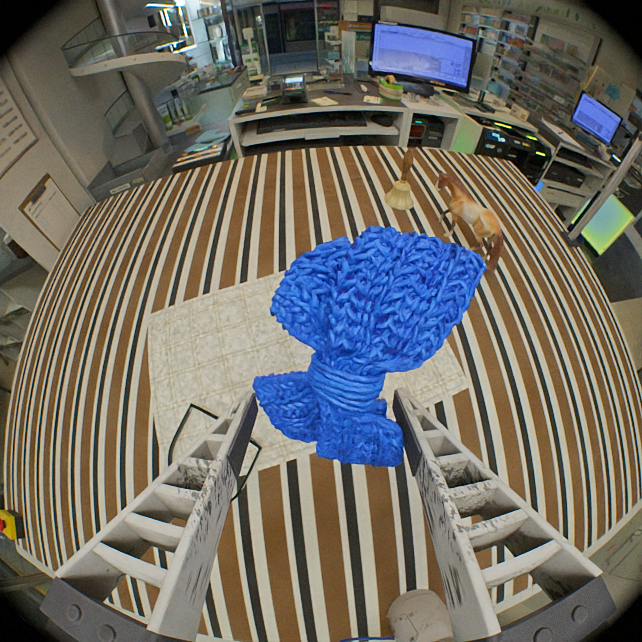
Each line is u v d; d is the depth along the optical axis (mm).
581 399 372
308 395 103
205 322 485
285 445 381
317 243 567
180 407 410
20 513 260
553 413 369
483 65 1502
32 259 563
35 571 527
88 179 764
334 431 90
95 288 555
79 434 381
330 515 332
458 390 406
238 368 441
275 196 656
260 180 700
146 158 884
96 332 491
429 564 280
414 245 71
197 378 434
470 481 65
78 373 444
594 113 675
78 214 775
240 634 222
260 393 111
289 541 314
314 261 89
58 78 374
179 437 386
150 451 376
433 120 832
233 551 303
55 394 419
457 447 72
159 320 492
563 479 307
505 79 2671
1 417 1143
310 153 766
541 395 389
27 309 797
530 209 637
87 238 668
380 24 635
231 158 970
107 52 426
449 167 725
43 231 588
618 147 1538
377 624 233
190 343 466
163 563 281
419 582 266
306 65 5357
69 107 511
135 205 714
